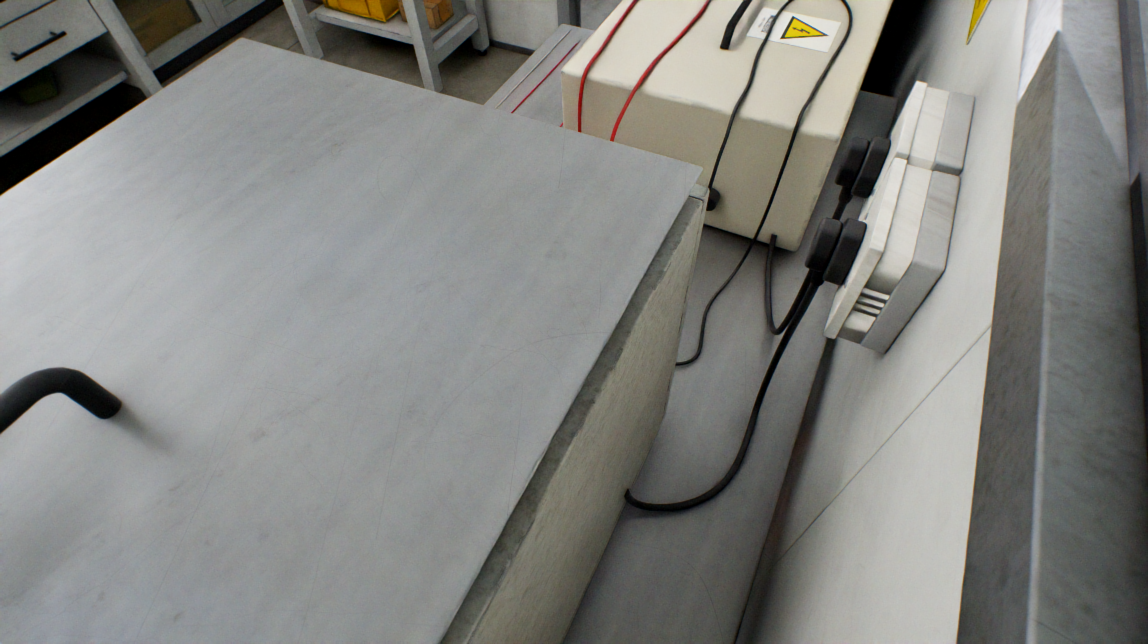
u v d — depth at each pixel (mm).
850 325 385
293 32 2641
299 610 203
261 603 204
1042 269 191
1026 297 195
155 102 386
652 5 728
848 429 417
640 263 291
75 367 265
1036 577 135
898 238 338
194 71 407
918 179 366
